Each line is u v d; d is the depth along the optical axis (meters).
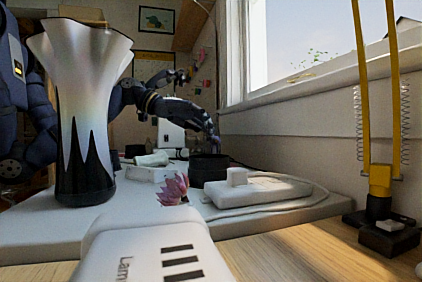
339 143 0.401
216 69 1.157
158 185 0.458
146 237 0.128
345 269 0.178
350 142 0.375
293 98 0.515
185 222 0.155
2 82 0.329
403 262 0.178
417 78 0.246
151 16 1.839
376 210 0.252
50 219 0.255
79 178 0.300
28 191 2.751
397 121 0.227
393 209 0.296
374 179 0.257
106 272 0.091
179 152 0.899
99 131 0.326
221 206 0.305
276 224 0.291
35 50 0.290
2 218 0.247
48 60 0.294
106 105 0.343
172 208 0.177
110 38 0.292
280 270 0.184
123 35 0.299
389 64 0.256
